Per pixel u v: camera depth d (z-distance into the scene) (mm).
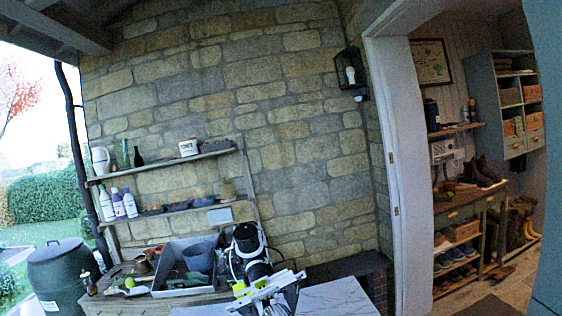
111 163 1484
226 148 1402
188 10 1455
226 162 1548
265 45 1514
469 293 1523
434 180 1829
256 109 1554
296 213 1628
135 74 1458
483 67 1591
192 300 1048
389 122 1346
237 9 1486
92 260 1304
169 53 1468
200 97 1513
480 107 1731
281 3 1507
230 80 1516
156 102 1487
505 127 1564
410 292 1461
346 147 1611
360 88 1432
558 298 300
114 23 1411
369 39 1301
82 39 1108
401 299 1459
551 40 283
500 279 1492
